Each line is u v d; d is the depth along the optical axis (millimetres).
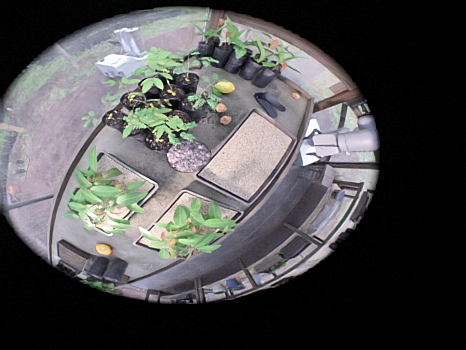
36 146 1209
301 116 452
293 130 447
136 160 434
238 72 456
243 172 388
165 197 426
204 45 319
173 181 431
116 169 368
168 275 1135
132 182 383
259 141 393
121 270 314
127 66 1045
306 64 744
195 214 299
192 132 440
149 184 384
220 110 416
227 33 224
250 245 1183
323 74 1364
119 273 284
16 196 1120
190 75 313
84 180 297
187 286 1111
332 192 893
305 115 440
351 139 161
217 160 387
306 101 458
